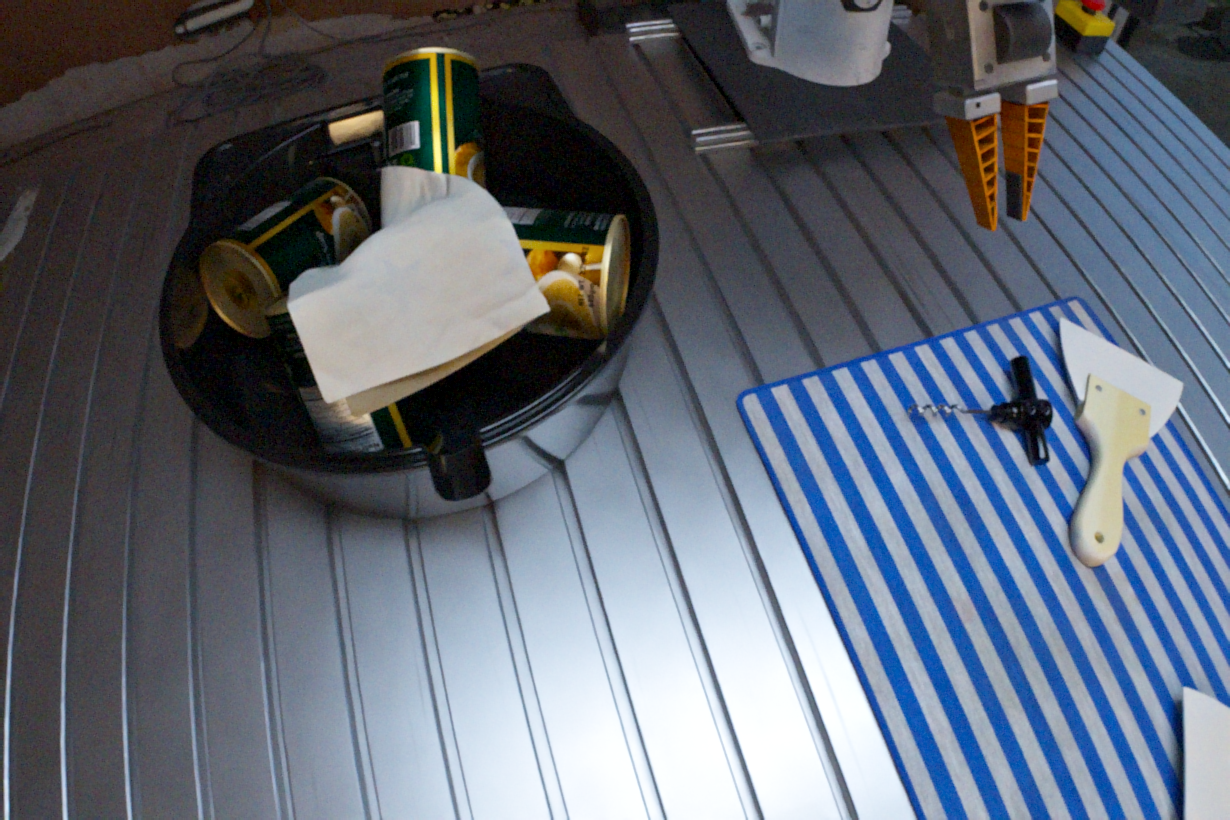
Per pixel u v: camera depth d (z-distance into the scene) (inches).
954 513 18.43
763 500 18.91
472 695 15.98
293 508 18.61
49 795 13.63
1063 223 25.56
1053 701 15.36
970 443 19.68
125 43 81.33
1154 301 23.33
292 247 19.28
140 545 17.77
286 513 18.52
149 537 17.92
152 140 28.81
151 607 16.78
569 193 23.60
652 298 23.24
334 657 16.37
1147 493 18.60
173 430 19.92
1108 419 19.19
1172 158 29.27
